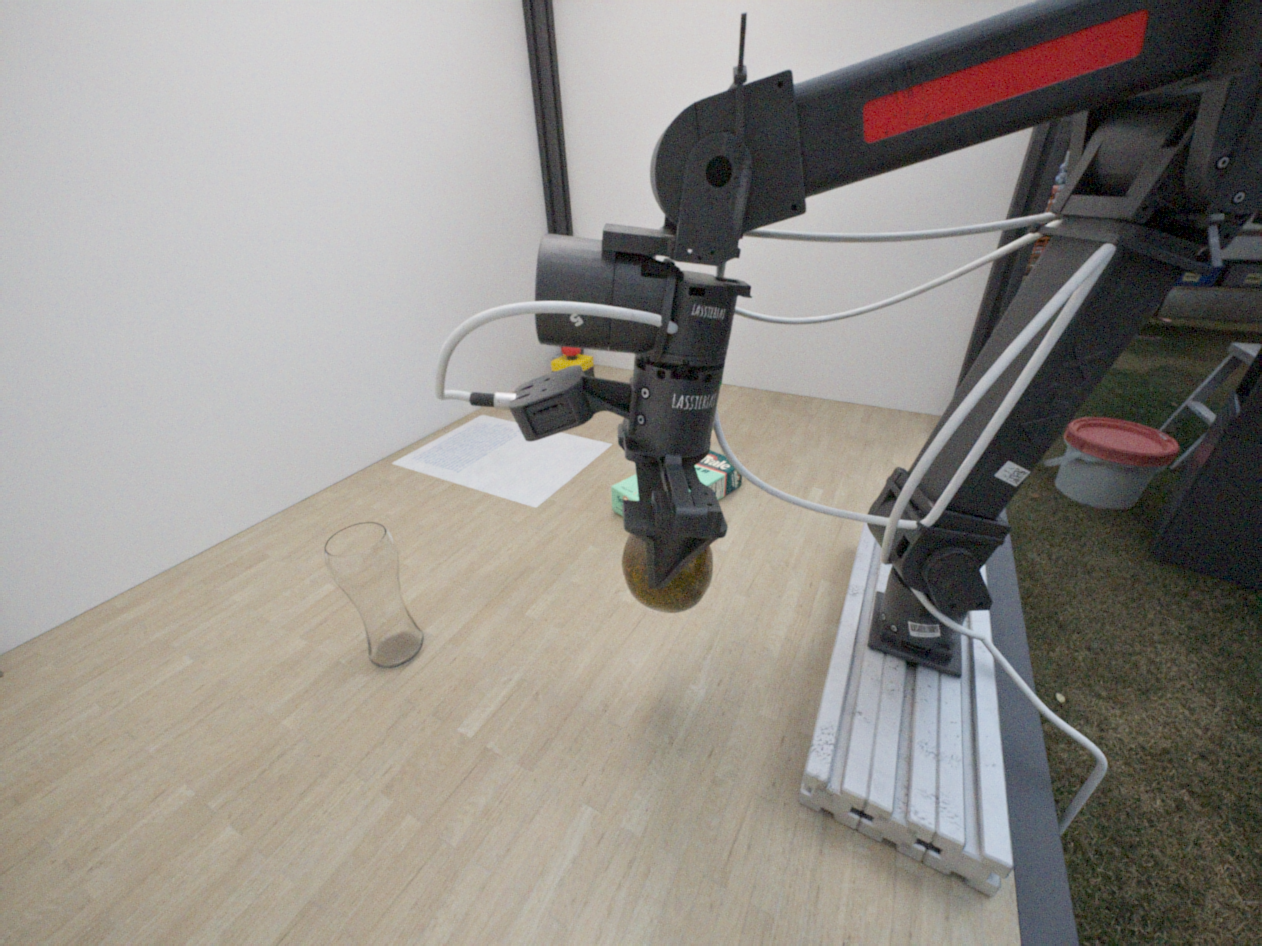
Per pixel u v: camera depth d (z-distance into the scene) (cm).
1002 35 22.5
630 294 27.2
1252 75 22.2
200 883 33.9
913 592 40.4
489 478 78.0
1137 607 155.4
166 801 38.4
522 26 92.0
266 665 48.9
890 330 90.1
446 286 88.7
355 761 40.5
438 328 89.0
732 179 24.0
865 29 74.2
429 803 37.6
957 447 34.6
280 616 54.3
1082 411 276.0
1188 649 142.3
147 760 41.2
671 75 88.4
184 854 35.4
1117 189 28.4
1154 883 97.1
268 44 59.9
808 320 42.4
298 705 45.0
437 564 60.9
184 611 55.5
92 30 48.1
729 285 28.5
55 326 49.7
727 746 40.6
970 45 22.6
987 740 36.4
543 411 30.8
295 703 45.2
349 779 39.3
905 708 39.4
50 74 46.4
